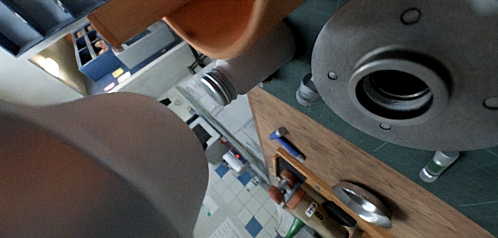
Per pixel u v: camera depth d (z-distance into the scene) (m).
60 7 1.477
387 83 0.091
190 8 0.106
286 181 0.512
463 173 0.122
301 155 0.381
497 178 0.100
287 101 0.265
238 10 0.108
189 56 3.160
